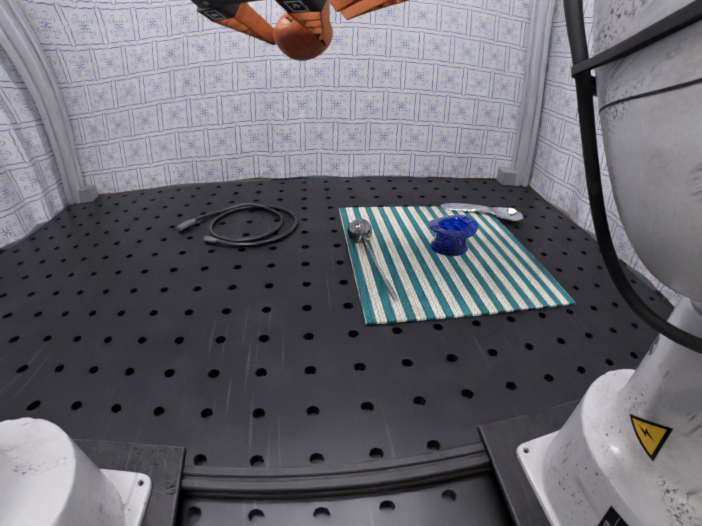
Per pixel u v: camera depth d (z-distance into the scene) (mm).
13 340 356
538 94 759
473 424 307
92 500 157
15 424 169
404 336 409
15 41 548
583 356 376
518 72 775
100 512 162
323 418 313
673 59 62
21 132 586
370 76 755
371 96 781
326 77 750
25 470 146
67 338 363
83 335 372
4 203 547
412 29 703
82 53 608
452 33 712
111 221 649
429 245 585
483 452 264
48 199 669
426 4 669
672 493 147
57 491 142
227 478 237
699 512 143
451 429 304
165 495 208
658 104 66
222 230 617
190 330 400
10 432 165
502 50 743
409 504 242
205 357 367
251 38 677
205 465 260
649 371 160
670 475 147
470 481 257
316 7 247
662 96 65
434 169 895
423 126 829
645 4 67
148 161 773
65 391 298
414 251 567
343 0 297
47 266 498
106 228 622
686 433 137
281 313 436
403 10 677
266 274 506
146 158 768
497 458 249
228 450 276
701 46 58
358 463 255
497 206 757
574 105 664
